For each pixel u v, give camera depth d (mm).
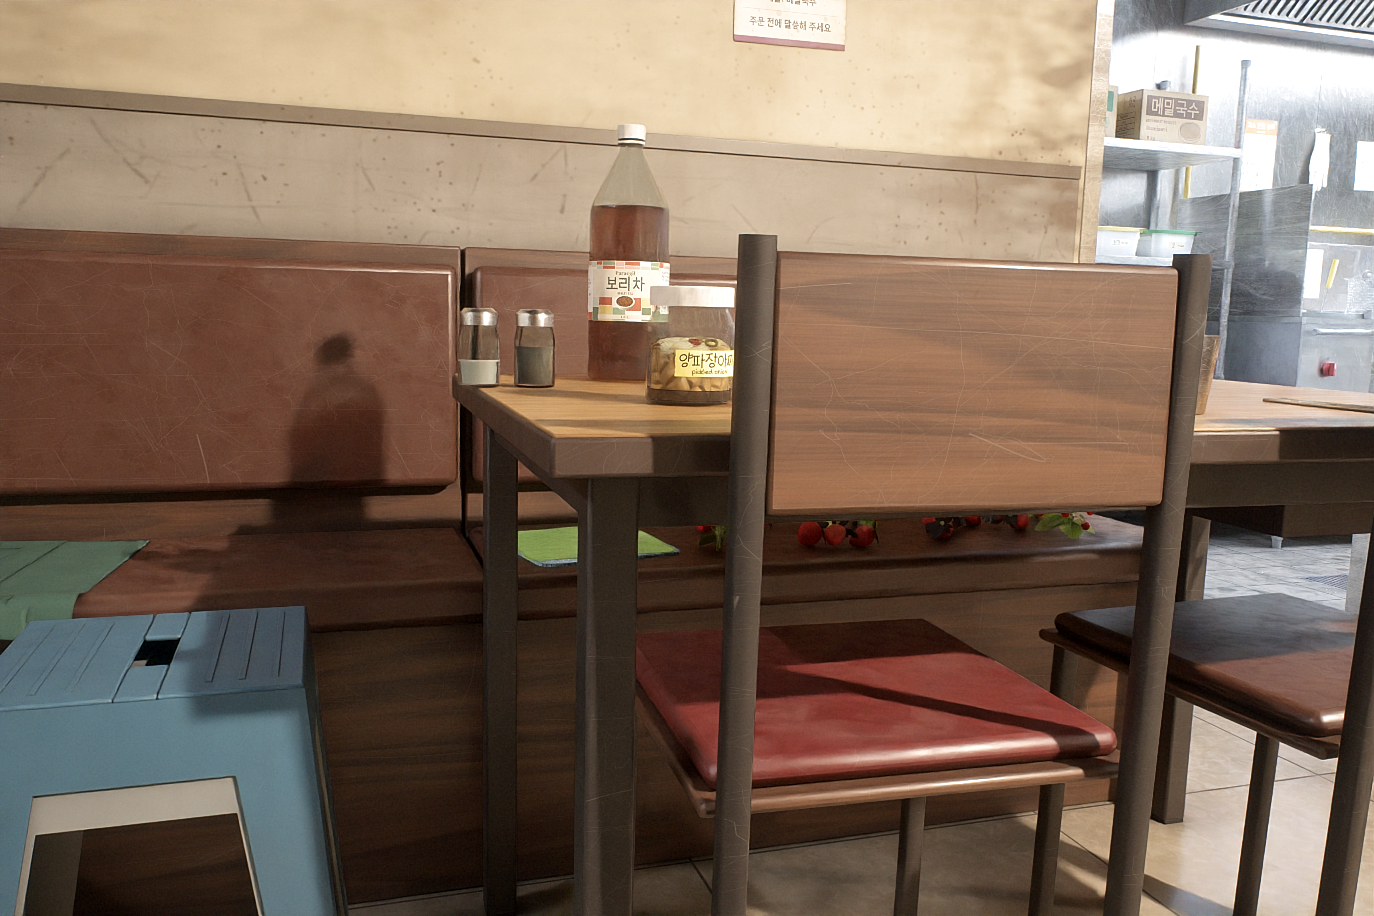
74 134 1617
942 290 789
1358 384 4007
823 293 766
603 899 868
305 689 982
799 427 775
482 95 1790
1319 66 4627
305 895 981
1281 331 3963
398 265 1700
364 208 1755
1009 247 2127
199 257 1615
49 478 1587
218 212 1690
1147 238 4124
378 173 1754
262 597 1380
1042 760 933
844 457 787
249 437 1663
